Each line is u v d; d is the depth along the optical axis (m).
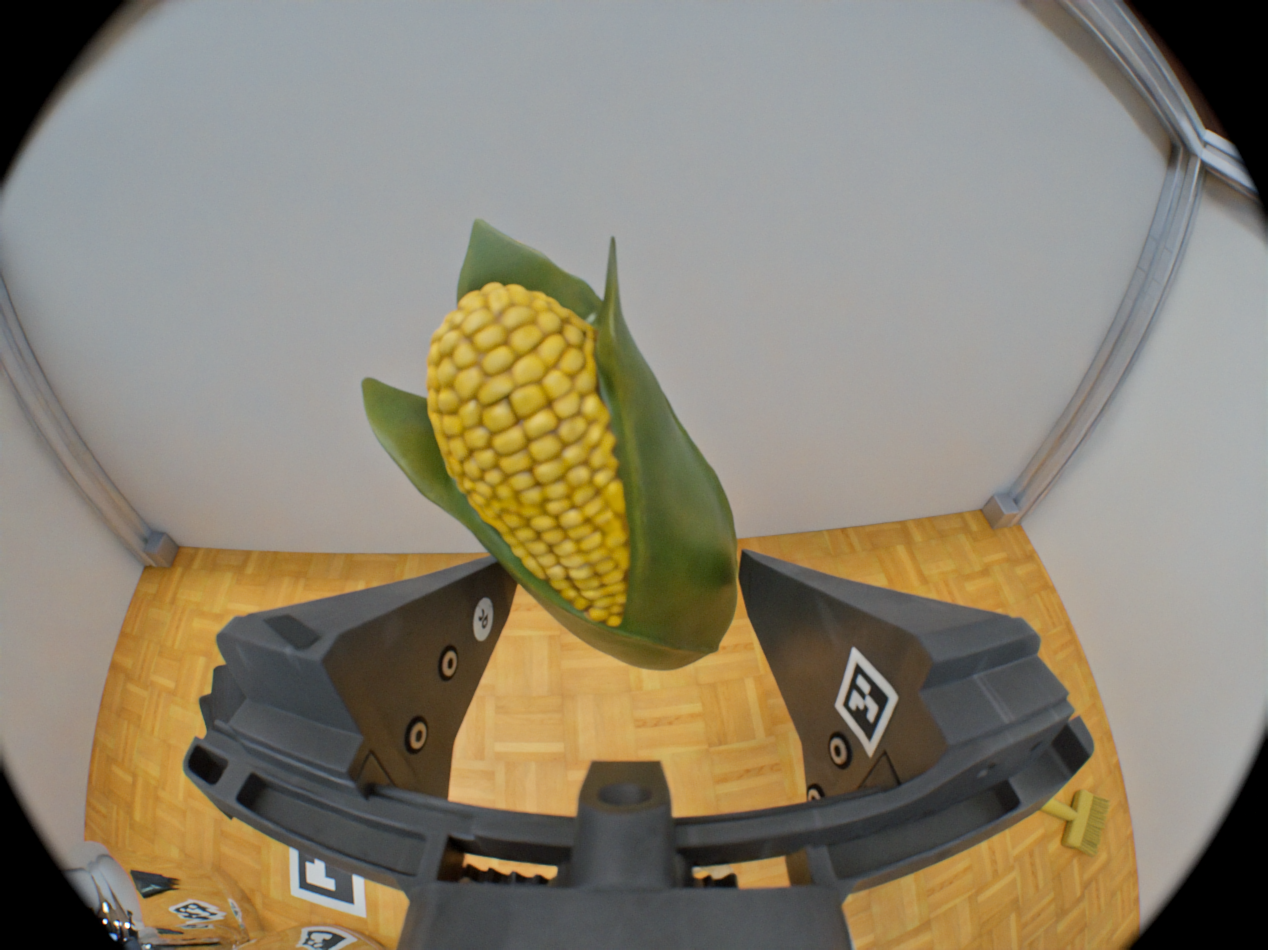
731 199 0.212
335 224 0.190
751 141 0.186
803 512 0.438
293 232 0.185
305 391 0.269
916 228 0.220
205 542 0.390
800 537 0.462
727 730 0.322
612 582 0.091
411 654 0.070
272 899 0.157
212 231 0.164
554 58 0.147
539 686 0.346
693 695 0.345
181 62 0.070
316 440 0.304
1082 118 0.119
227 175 0.142
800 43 0.140
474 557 0.431
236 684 0.280
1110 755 0.217
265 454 0.306
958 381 0.321
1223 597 0.119
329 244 0.198
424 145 0.170
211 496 0.333
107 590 0.274
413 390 0.286
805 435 0.356
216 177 0.140
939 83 0.142
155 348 0.204
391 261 0.216
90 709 0.184
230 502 0.343
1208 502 0.156
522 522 0.082
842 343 0.289
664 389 0.310
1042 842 0.183
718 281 0.251
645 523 0.085
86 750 0.148
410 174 0.181
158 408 0.243
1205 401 0.155
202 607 0.343
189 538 0.381
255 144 0.137
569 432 0.073
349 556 0.419
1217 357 0.128
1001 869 0.181
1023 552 0.442
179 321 0.198
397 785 0.059
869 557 0.444
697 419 0.333
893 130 0.172
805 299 0.262
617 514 0.084
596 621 0.098
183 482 0.312
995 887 0.170
